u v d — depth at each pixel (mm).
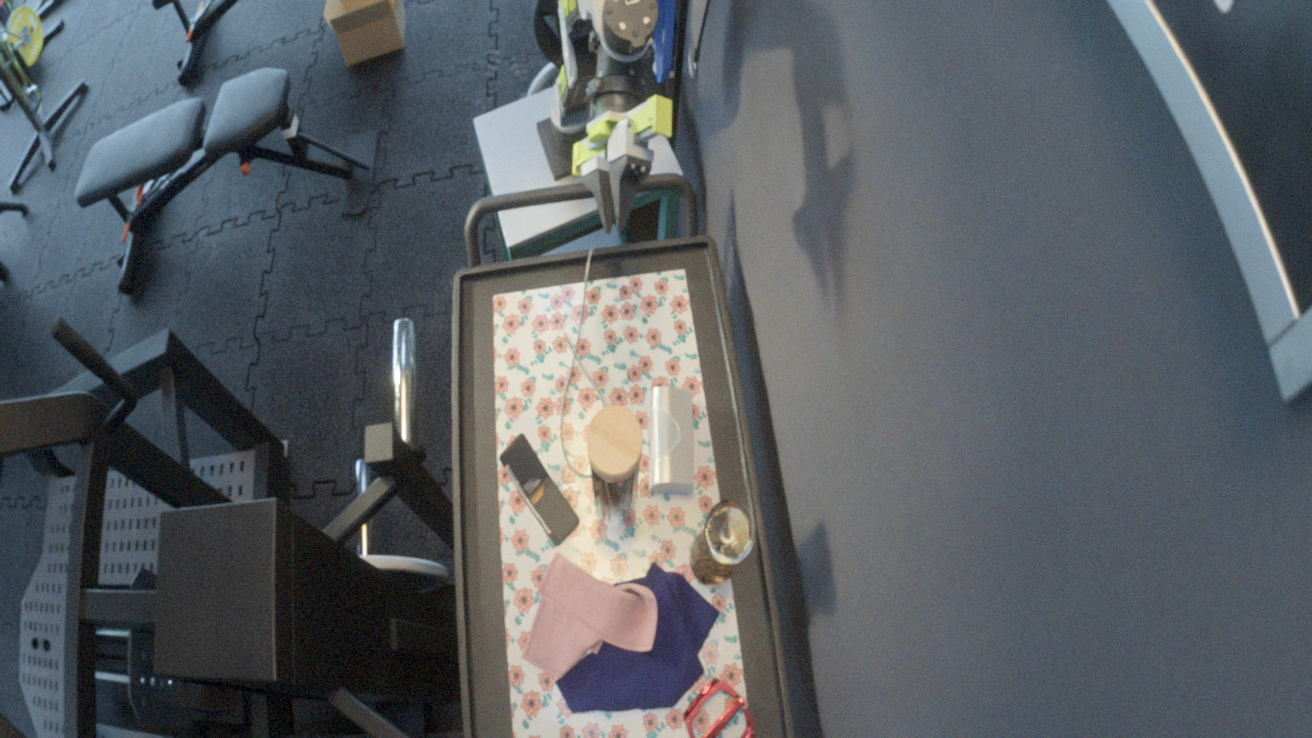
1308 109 101
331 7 2338
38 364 1894
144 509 1548
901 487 538
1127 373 244
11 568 1512
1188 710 178
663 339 1014
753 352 1050
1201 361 187
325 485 1773
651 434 921
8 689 1307
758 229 954
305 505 1744
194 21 2499
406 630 1078
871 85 525
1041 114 298
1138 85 211
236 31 2690
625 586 842
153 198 1990
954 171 408
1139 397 235
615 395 975
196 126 1831
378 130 2341
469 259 1040
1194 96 166
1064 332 299
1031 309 332
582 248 1730
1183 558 197
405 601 1162
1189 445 197
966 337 415
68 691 627
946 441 453
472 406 965
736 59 968
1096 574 269
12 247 2176
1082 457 286
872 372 591
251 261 2097
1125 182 233
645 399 973
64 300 2031
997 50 331
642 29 589
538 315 1028
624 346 1008
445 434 1852
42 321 1985
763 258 943
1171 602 203
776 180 841
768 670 815
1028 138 315
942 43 396
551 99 1349
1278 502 134
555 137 1243
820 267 710
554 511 896
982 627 396
